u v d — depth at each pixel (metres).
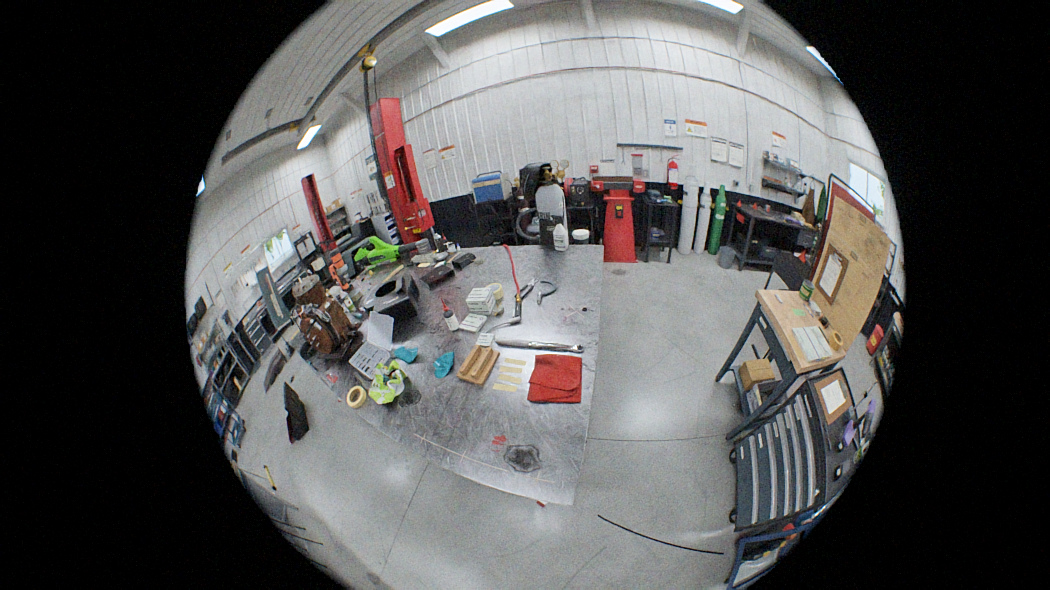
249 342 1.640
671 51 1.522
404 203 2.187
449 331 1.029
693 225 2.831
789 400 0.501
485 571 0.497
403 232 2.396
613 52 1.812
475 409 0.681
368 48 0.813
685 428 1.180
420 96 2.604
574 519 0.830
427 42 1.611
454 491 1.000
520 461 0.523
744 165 2.179
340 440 1.159
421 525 0.727
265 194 1.865
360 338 1.037
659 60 1.695
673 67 1.697
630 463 1.085
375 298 1.149
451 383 0.778
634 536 0.651
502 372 0.807
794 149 1.511
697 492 0.766
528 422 0.631
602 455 1.173
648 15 1.170
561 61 2.067
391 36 1.159
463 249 1.881
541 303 1.127
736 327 1.788
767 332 0.835
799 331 0.600
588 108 2.461
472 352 0.842
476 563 0.545
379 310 1.032
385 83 2.375
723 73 1.408
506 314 1.089
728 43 0.948
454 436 0.595
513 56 2.096
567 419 0.625
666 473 0.958
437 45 1.764
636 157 2.454
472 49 2.030
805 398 0.393
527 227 3.082
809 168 1.489
